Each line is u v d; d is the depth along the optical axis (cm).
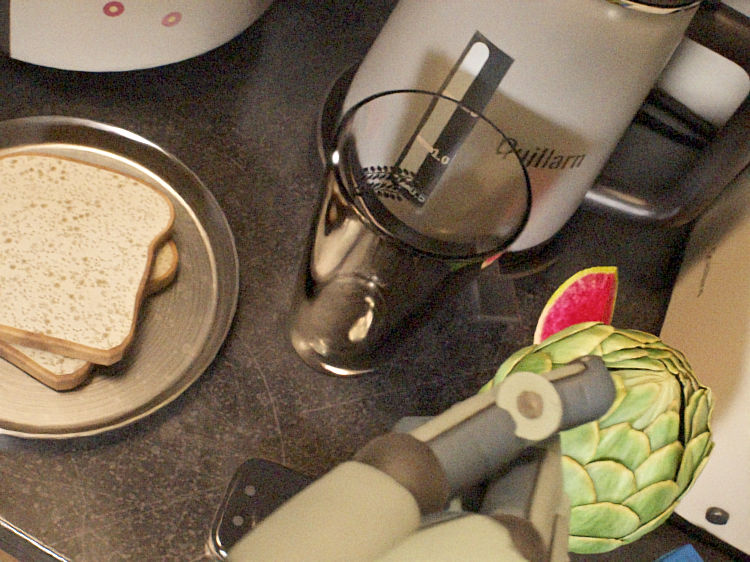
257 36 57.4
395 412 47.7
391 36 46.9
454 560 14.7
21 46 44.8
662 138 68.1
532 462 18.4
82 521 38.5
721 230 55.7
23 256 40.7
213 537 39.4
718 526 48.6
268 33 57.9
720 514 47.0
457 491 16.6
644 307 58.5
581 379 18.5
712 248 55.2
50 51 45.3
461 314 52.6
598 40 39.7
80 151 47.7
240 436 43.6
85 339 40.0
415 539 15.1
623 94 43.4
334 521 14.5
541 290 55.8
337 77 55.2
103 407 41.3
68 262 41.5
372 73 48.5
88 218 43.1
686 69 68.9
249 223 50.0
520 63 41.2
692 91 70.2
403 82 45.7
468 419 17.0
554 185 47.8
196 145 51.3
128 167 48.5
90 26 44.3
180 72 53.5
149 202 45.0
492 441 16.9
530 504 16.7
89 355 40.1
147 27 46.0
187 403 43.4
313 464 44.4
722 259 52.7
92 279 41.6
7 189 42.1
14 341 39.3
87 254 42.2
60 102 49.0
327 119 53.5
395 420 47.5
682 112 69.9
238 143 52.5
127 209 44.3
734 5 63.4
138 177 48.4
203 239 48.1
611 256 59.6
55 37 44.5
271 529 14.5
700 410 36.8
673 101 71.5
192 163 50.5
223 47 55.8
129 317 41.5
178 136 51.1
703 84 69.3
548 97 42.3
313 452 44.7
